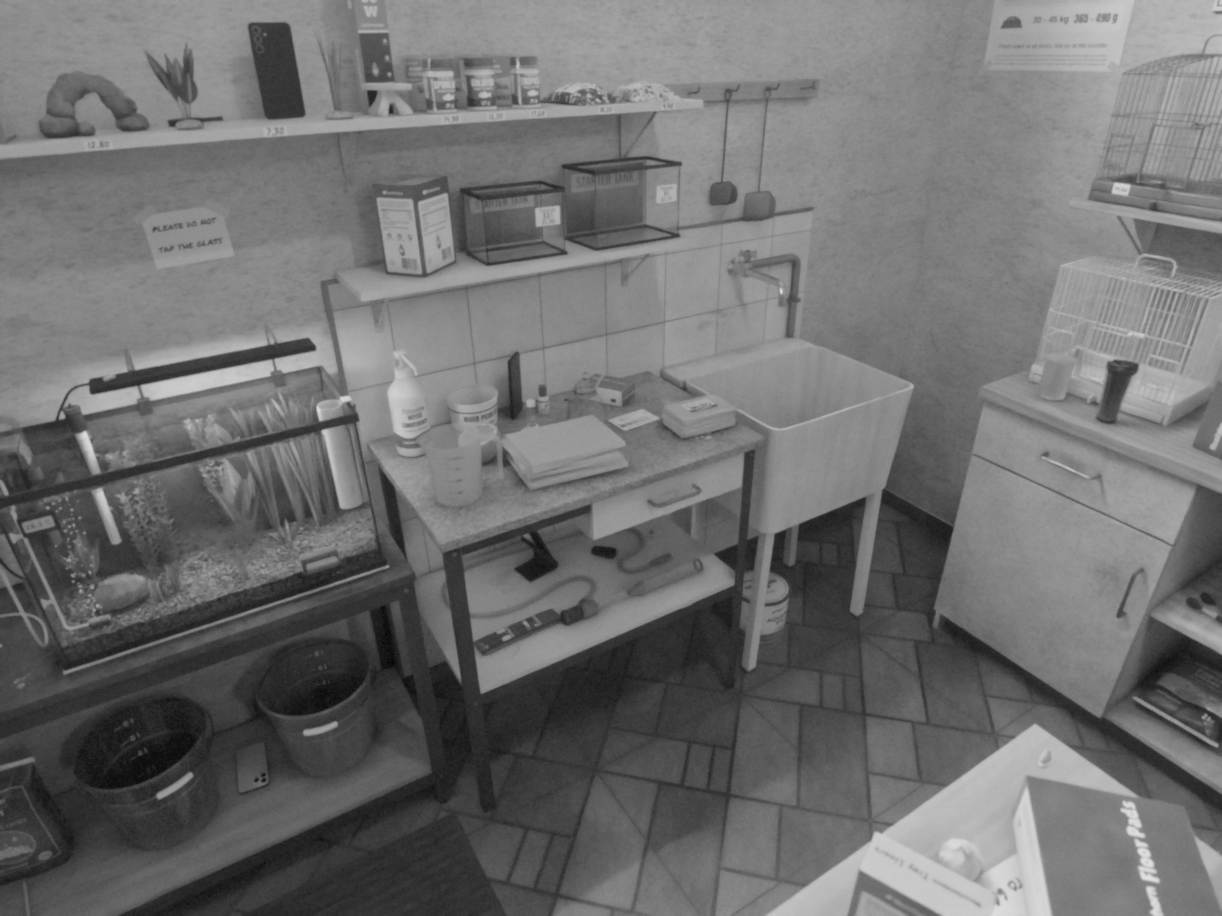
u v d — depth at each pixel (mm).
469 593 2054
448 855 1824
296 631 1525
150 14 1341
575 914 1700
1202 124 1694
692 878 1772
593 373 2177
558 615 1944
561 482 1700
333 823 1787
